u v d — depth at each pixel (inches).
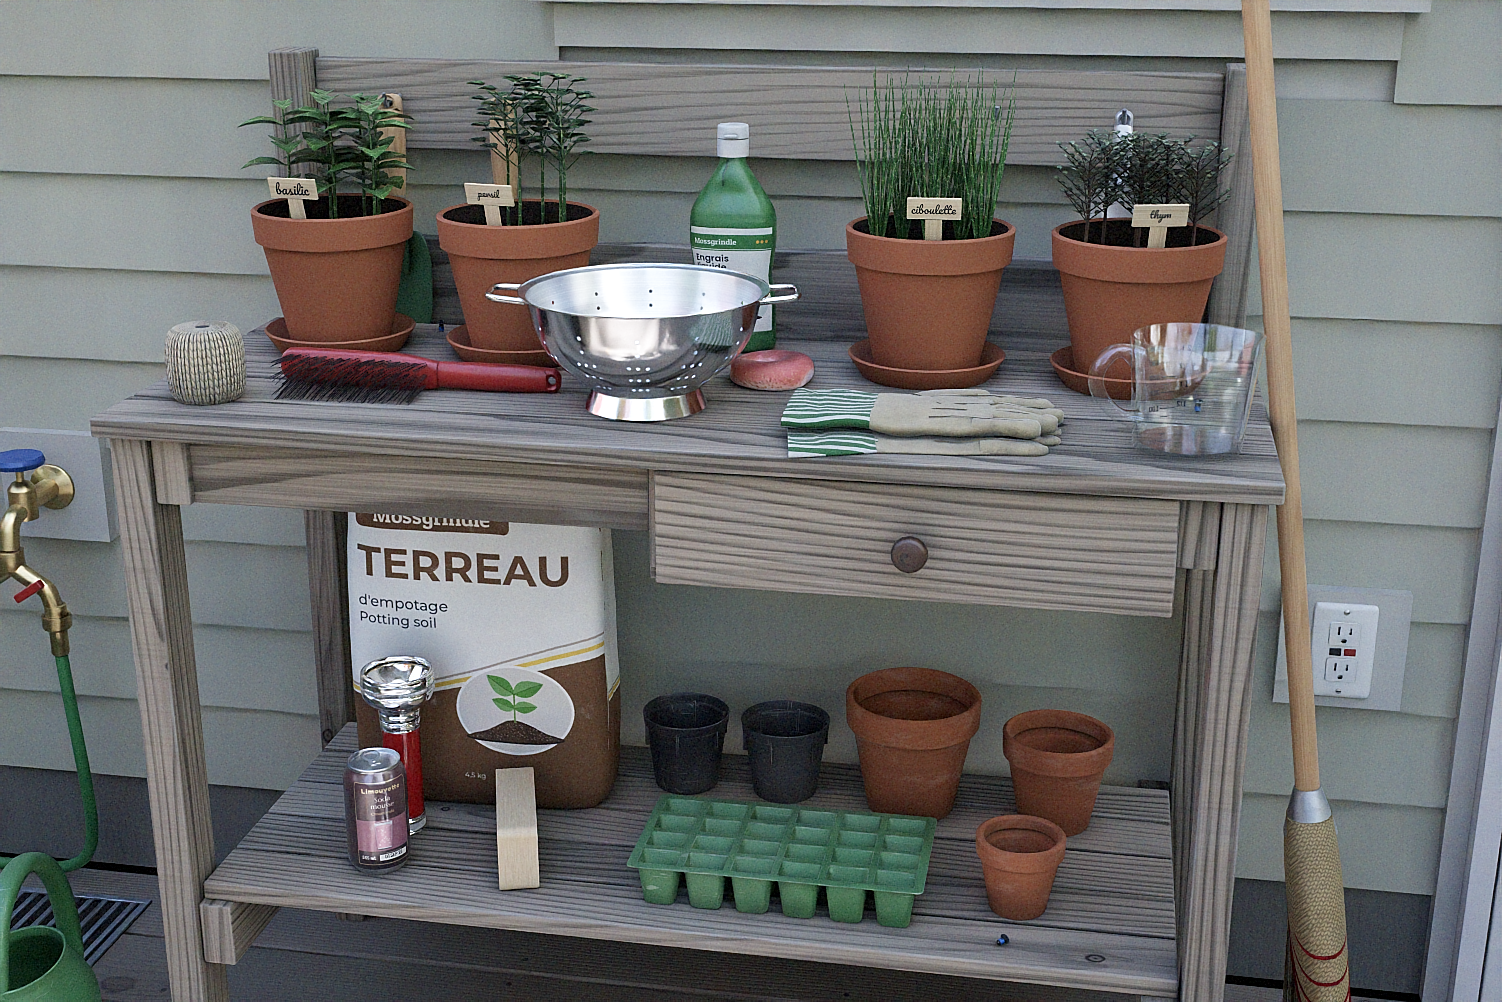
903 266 72.78
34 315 93.14
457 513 70.90
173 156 89.04
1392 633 84.54
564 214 77.59
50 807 102.39
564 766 83.31
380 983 91.79
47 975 78.09
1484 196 78.72
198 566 95.95
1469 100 77.61
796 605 90.51
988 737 90.64
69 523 95.51
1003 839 76.86
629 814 83.91
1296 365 82.48
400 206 81.41
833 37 81.10
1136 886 77.99
